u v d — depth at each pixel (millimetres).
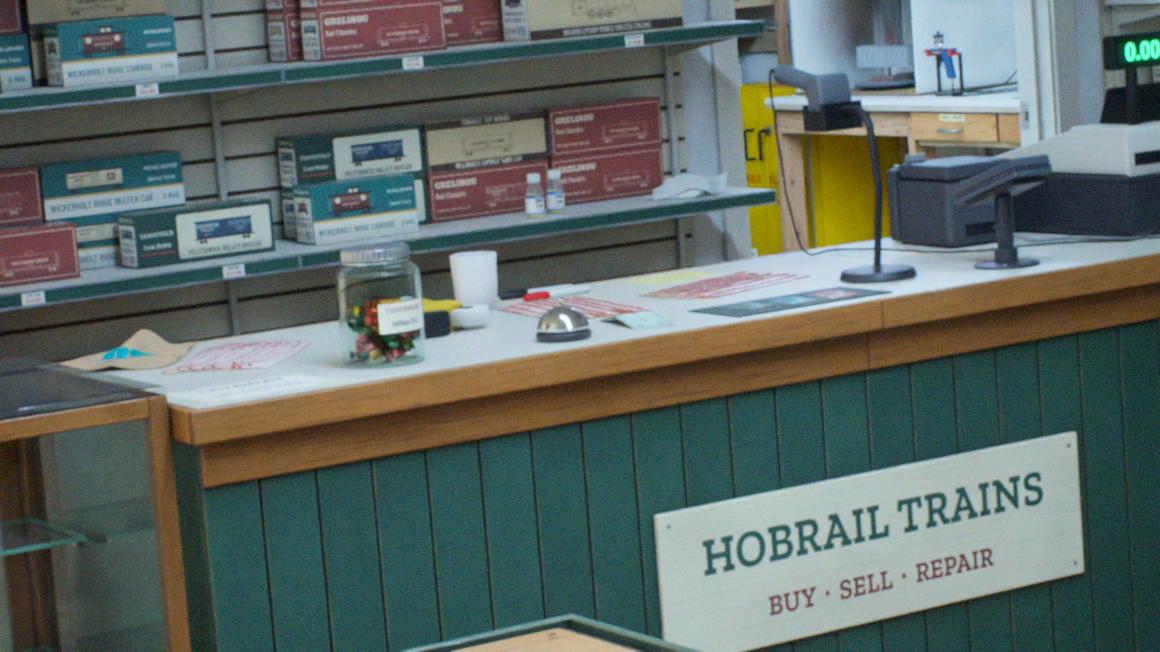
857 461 4729
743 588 4614
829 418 4693
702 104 7019
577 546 4461
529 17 6452
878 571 4752
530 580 4421
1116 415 5012
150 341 4729
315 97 6465
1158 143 5241
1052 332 4909
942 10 10290
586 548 4470
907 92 10352
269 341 4674
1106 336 4988
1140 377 5035
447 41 6508
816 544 4682
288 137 6368
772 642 4651
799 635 4678
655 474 4526
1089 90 7649
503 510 4388
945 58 10119
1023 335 4876
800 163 10882
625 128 6768
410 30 6316
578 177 6713
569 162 6698
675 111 6949
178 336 6334
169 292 6316
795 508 4656
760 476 4630
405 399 4223
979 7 10376
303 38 6270
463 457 4345
